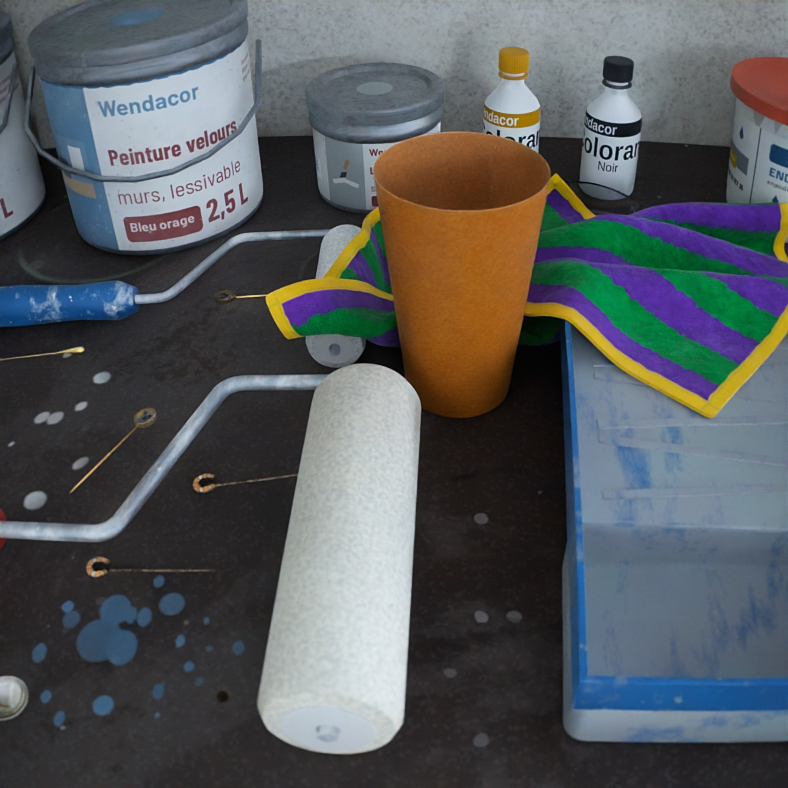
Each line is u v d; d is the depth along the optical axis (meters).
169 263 0.595
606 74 0.589
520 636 0.365
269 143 0.734
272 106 0.734
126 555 0.404
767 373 0.434
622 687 0.293
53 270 0.597
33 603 0.383
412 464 0.393
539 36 0.676
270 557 0.402
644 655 0.351
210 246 0.609
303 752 0.327
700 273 0.472
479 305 0.411
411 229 0.388
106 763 0.323
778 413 0.413
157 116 0.535
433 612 0.376
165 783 0.317
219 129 0.567
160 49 0.505
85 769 0.320
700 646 0.352
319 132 0.604
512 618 0.372
